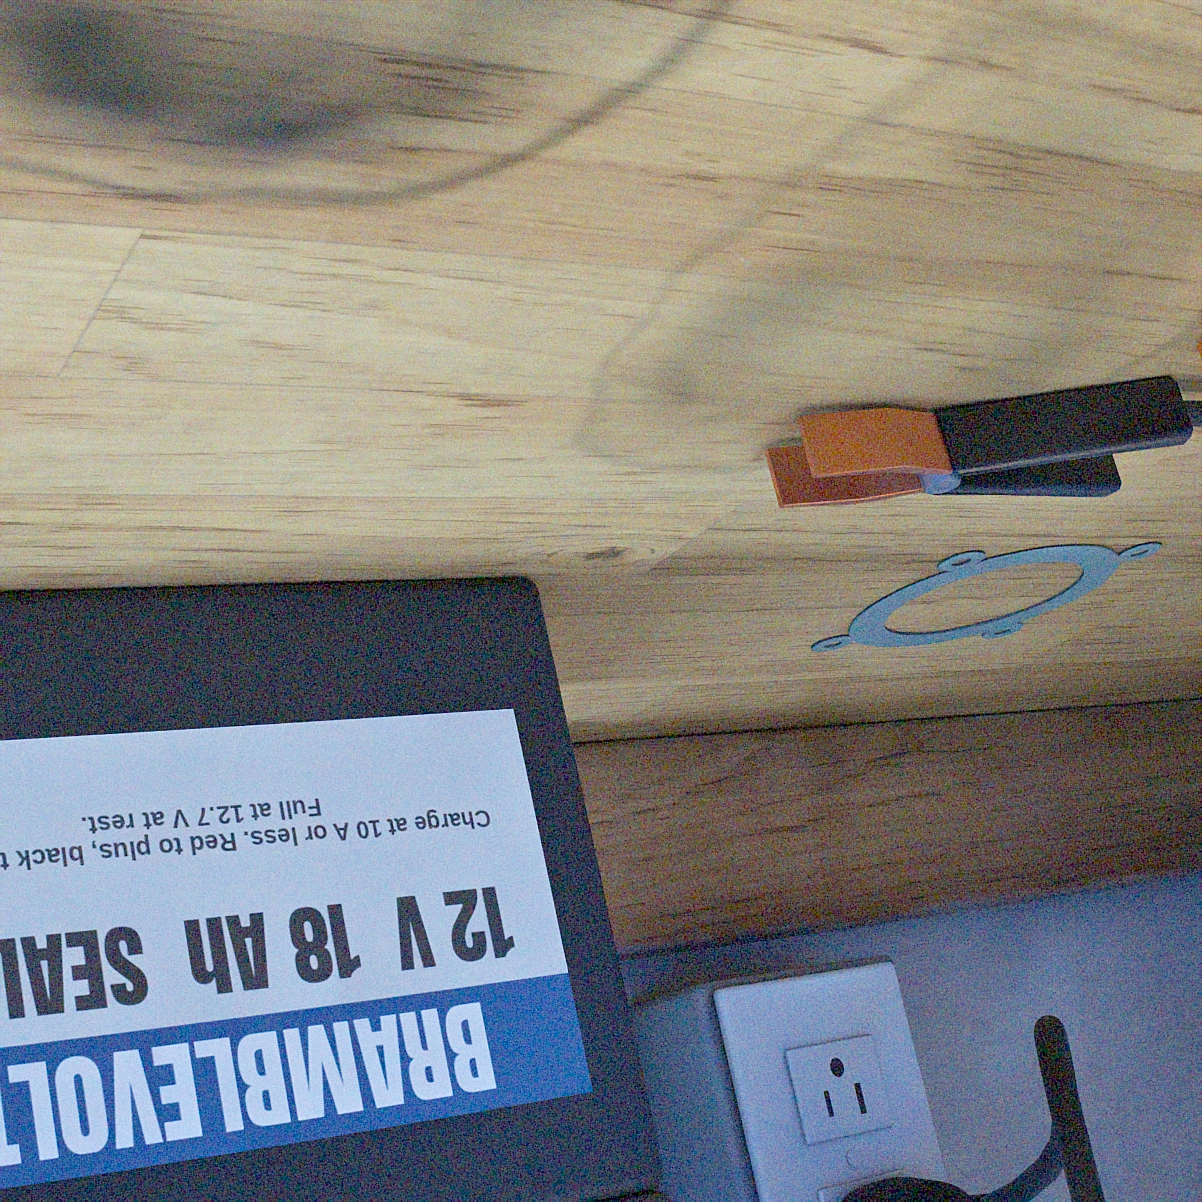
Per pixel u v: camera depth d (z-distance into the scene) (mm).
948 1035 646
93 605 380
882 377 359
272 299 282
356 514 374
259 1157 352
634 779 602
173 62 220
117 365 293
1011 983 668
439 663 410
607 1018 395
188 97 228
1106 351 368
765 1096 543
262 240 265
